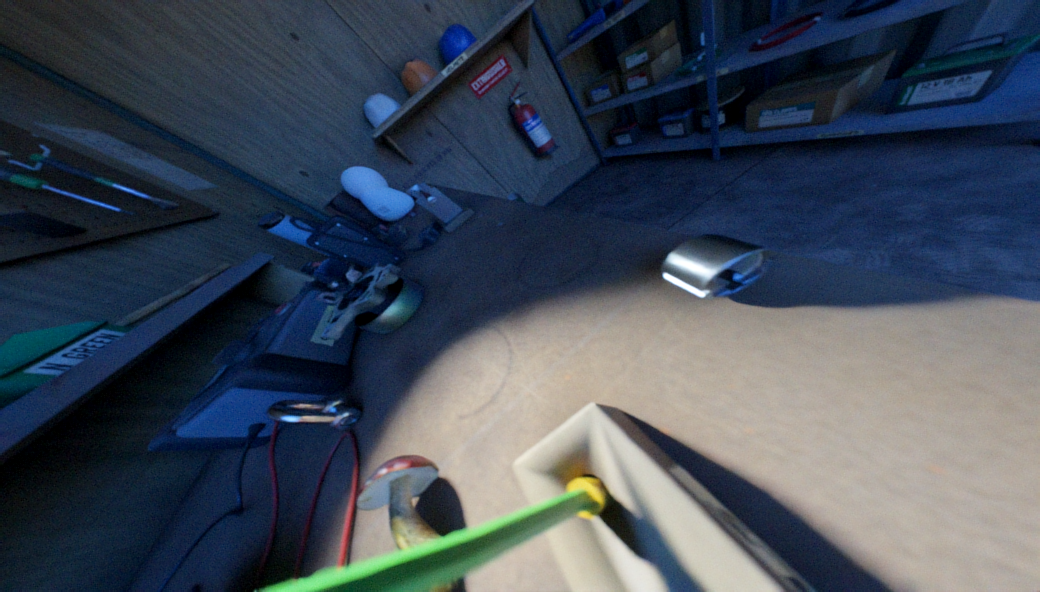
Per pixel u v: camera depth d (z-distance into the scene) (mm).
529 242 231
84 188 560
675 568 53
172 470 302
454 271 283
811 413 73
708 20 884
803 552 59
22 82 783
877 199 808
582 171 2032
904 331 73
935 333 70
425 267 347
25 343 262
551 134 1752
